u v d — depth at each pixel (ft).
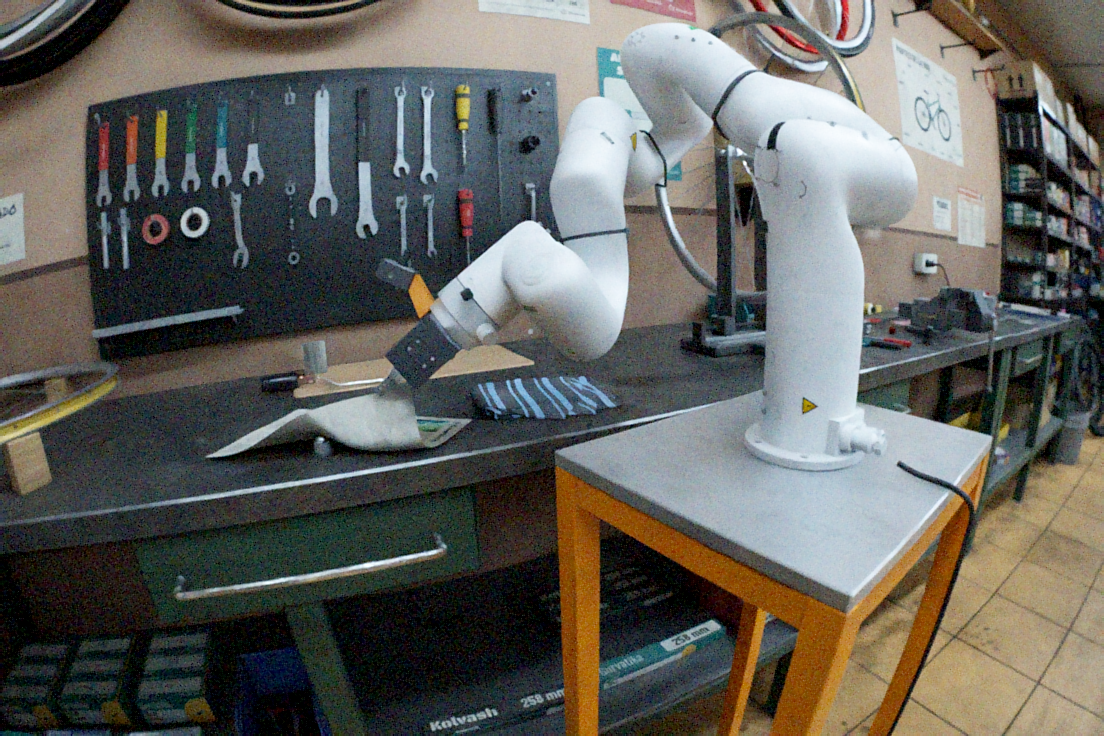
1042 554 4.886
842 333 1.424
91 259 2.734
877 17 5.407
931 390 7.428
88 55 2.363
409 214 3.677
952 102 6.504
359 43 3.259
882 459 1.511
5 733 1.604
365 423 1.969
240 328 3.337
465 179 3.785
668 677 3.164
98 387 2.084
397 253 3.705
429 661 3.387
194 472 1.808
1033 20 7.324
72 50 2.180
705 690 3.075
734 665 2.781
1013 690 3.131
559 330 1.752
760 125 1.546
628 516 1.499
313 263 3.468
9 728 1.826
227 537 1.690
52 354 2.748
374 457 1.973
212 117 2.911
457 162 3.787
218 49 2.830
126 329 2.785
